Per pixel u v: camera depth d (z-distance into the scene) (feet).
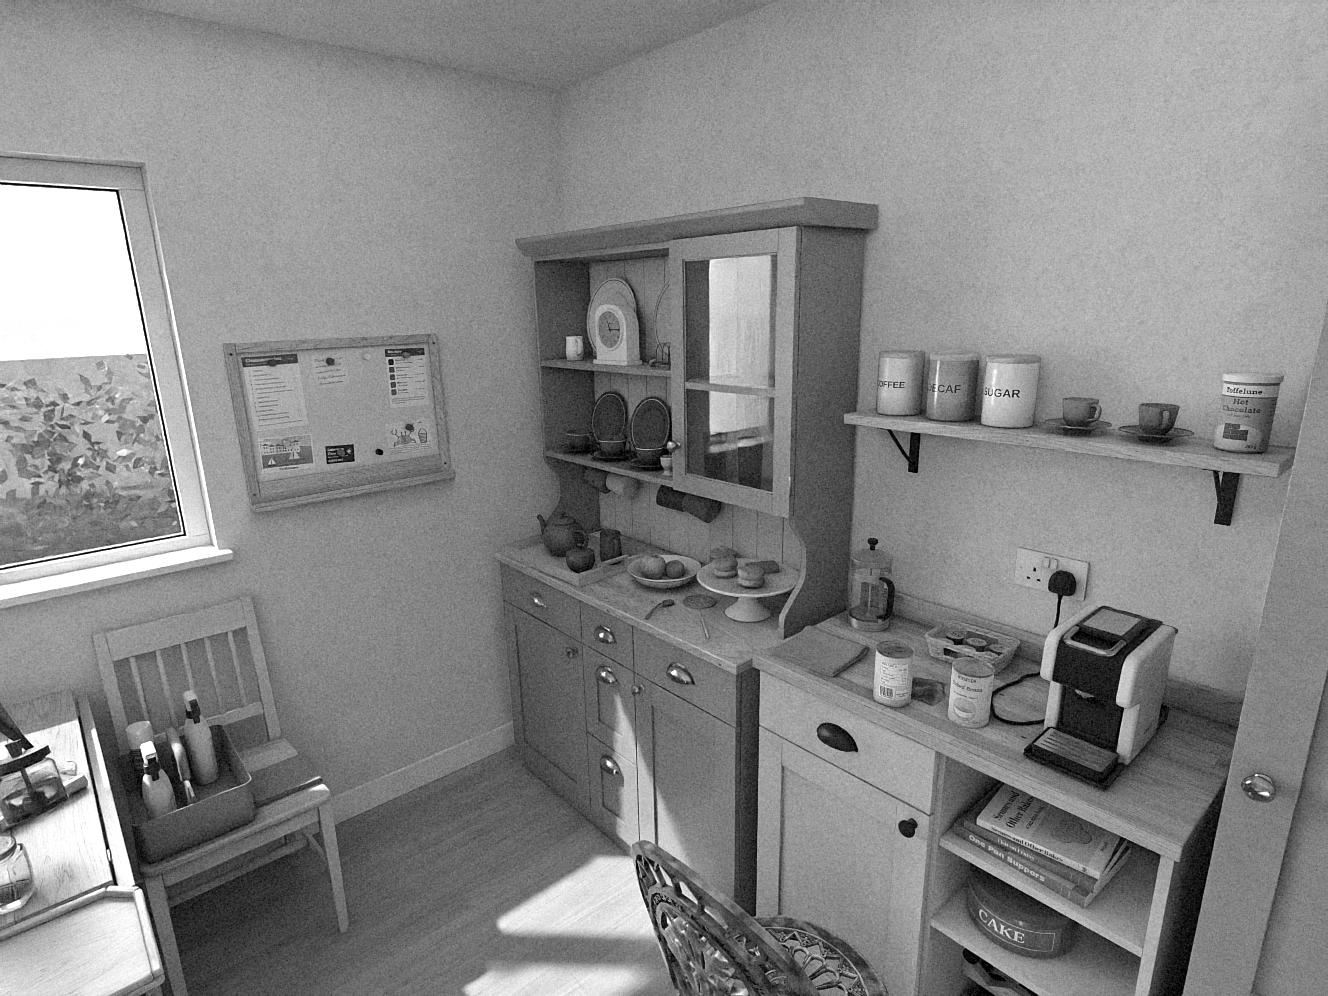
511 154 8.180
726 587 6.298
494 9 6.097
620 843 7.760
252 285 6.773
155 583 6.705
